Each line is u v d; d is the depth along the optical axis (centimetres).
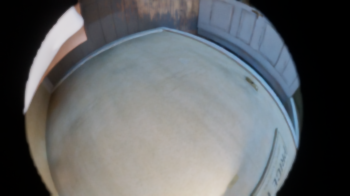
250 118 30.7
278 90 63.4
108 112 33.0
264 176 15.2
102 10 36.4
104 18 46.4
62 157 21.6
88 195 16.3
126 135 28.8
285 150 16.1
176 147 27.0
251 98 36.3
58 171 17.2
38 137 16.3
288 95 42.9
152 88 38.1
